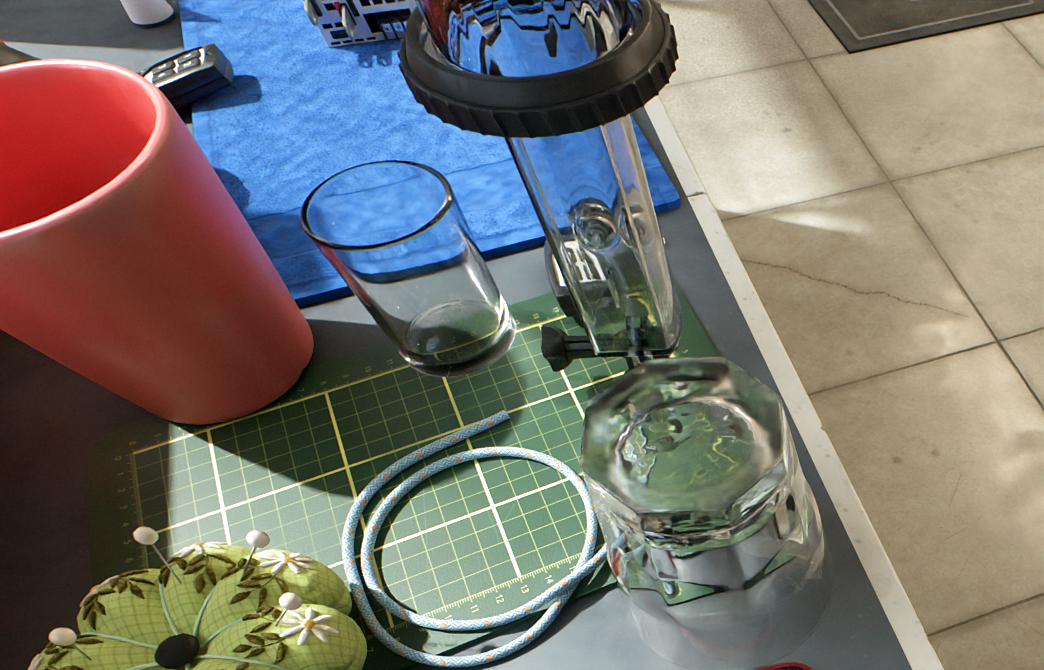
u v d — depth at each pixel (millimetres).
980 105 1438
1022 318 1175
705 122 1397
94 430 322
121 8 477
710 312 362
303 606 247
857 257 1233
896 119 1412
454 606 284
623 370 340
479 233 379
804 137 1381
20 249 233
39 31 463
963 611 935
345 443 318
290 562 254
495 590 287
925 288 1202
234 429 321
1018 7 1599
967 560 969
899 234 1262
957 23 1565
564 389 334
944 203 1301
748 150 1360
